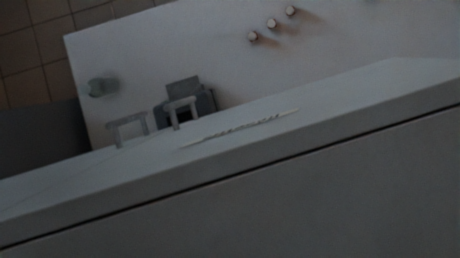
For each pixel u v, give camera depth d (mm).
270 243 366
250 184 370
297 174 370
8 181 856
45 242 369
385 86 473
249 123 522
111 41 1609
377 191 368
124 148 766
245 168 373
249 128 479
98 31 1613
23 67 2508
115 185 374
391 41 1592
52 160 1441
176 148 508
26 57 2513
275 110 593
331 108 431
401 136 372
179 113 1443
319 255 364
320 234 366
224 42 1602
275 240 366
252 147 375
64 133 1546
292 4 1610
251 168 386
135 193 373
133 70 1598
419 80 434
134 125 1580
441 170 369
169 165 389
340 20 1602
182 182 373
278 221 367
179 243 367
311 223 367
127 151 682
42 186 554
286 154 374
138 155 565
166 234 368
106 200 373
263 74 1589
